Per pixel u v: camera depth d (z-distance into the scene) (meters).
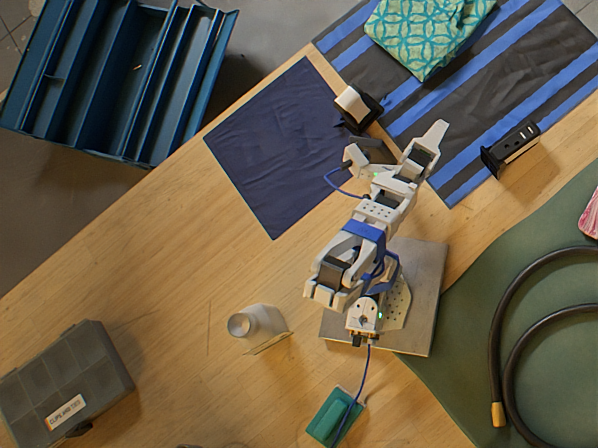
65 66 1.954
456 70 1.171
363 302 0.979
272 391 1.032
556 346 1.050
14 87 1.883
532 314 1.063
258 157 1.132
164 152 1.893
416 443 1.013
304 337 1.055
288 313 1.065
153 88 1.984
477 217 1.106
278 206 1.110
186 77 1.953
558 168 1.126
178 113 1.924
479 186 1.119
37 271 1.081
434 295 1.054
